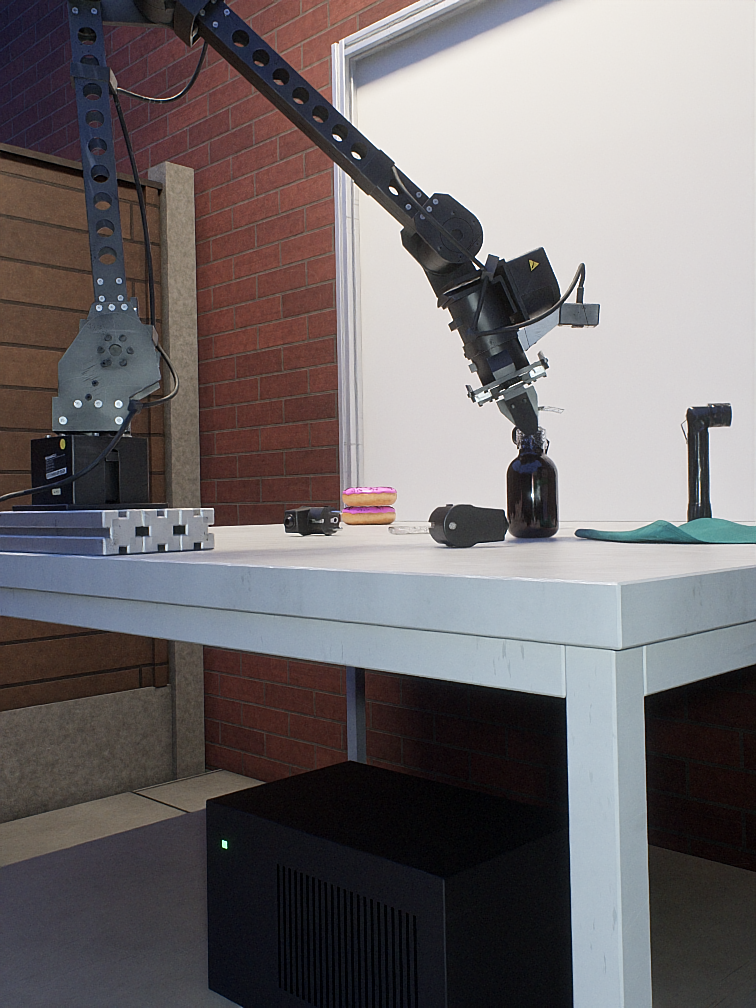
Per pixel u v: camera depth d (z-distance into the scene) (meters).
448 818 1.146
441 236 1.067
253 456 2.975
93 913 1.473
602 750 0.526
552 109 1.888
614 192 1.797
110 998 1.220
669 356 1.725
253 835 1.171
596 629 0.516
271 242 2.902
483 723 2.357
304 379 2.805
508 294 1.093
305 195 2.792
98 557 0.865
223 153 3.062
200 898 1.518
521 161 1.939
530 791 2.262
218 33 1.029
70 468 0.955
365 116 2.236
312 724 2.797
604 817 0.525
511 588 0.553
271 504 2.917
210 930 1.232
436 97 2.090
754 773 1.891
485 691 2.352
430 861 1.011
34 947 1.366
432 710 2.473
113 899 1.523
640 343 1.764
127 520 0.897
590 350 1.835
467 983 0.988
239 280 3.013
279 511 2.891
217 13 1.029
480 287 1.086
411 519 2.152
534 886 1.070
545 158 1.900
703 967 1.272
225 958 1.211
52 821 2.631
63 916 1.466
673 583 0.546
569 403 1.868
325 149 1.076
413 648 0.619
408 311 2.152
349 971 1.060
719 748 1.939
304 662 2.819
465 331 1.093
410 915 0.997
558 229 1.881
